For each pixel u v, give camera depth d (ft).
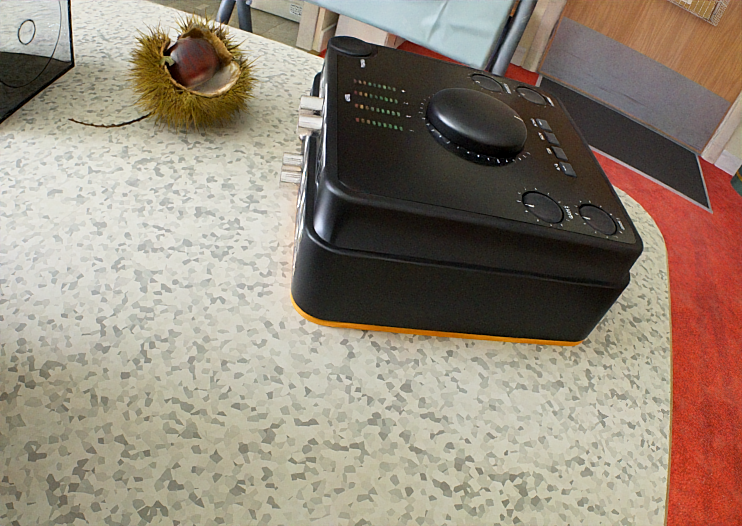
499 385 0.625
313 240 0.548
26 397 0.469
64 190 0.678
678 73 6.997
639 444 0.603
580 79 7.732
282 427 0.527
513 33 2.081
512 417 0.596
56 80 0.860
